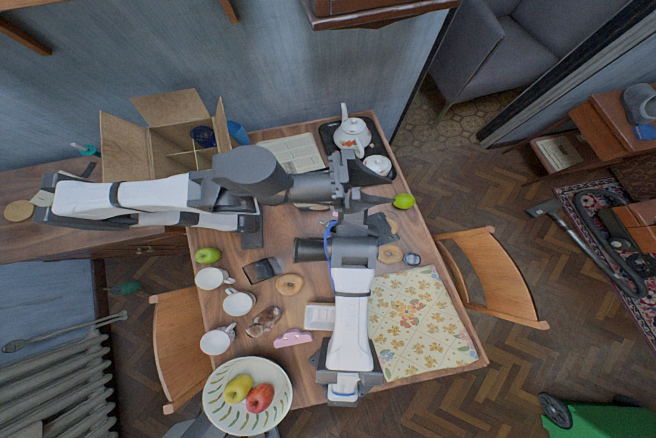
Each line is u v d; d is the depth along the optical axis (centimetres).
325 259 60.3
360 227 34.5
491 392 121.3
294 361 60.3
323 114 79.7
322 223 66.4
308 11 38.1
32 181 71.2
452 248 140.0
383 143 73.7
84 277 129.5
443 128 160.4
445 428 117.8
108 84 51.9
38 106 53.9
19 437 76.8
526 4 114.9
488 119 161.5
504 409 119.3
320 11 36.3
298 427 119.1
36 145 66.5
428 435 117.2
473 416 118.9
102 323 121.3
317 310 61.0
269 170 20.2
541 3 109.7
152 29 42.6
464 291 76.5
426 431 117.7
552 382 121.9
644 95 89.6
